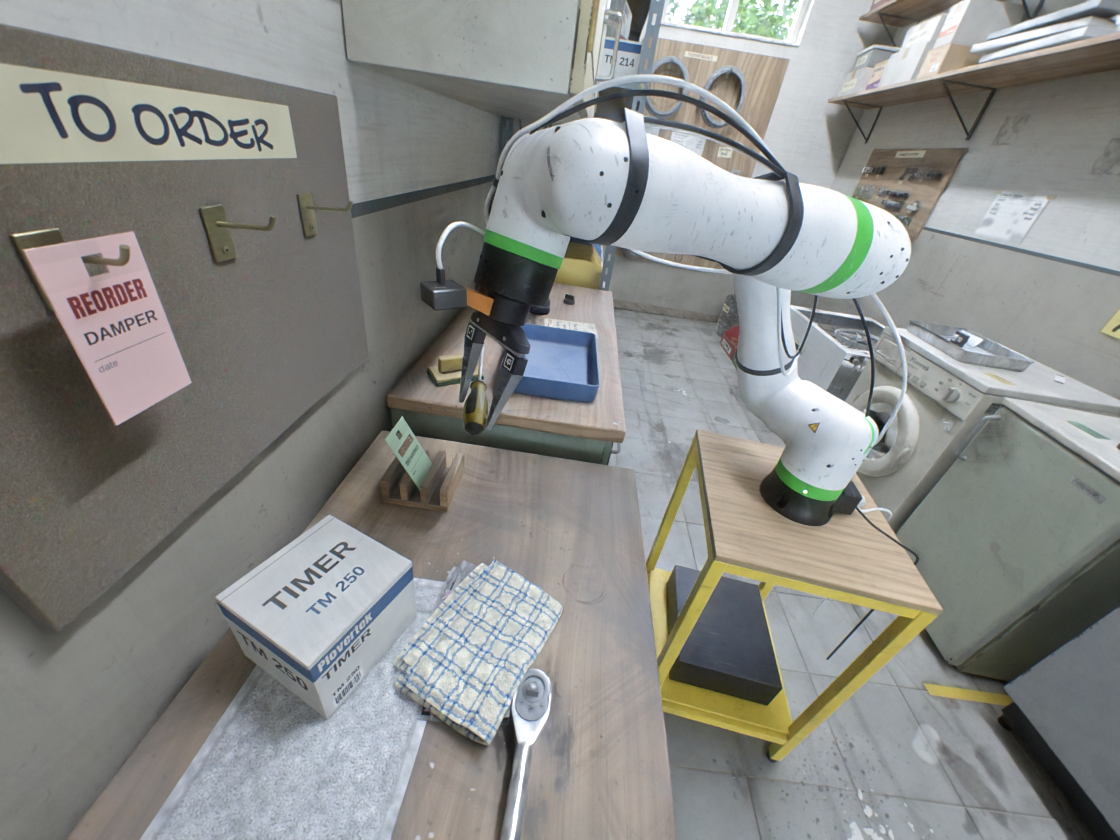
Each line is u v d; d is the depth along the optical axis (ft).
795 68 10.782
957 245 7.700
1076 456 3.821
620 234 1.321
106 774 1.141
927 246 8.376
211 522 1.380
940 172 8.255
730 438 3.761
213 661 1.381
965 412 4.963
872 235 1.662
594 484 2.377
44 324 0.816
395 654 1.464
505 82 1.701
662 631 4.159
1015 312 6.502
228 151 1.165
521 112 3.184
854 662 2.966
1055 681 3.722
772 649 3.800
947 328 6.236
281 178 1.383
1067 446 3.888
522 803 1.137
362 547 1.431
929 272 8.233
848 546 2.810
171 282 1.062
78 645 1.019
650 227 1.322
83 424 0.912
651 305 14.356
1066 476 3.857
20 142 0.738
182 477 1.183
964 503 4.808
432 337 3.333
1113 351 5.245
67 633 0.990
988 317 6.918
